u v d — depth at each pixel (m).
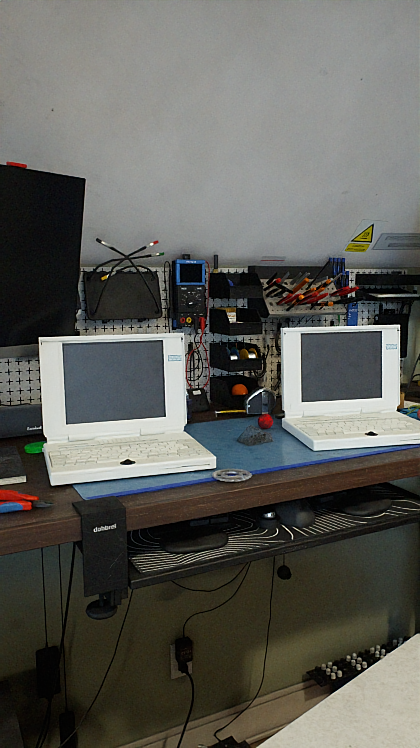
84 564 0.906
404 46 1.382
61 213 1.206
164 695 1.892
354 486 1.130
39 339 1.184
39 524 0.874
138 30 1.163
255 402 1.566
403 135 1.601
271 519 1.129
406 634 2.344
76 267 1.269
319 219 1.761
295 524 1.134
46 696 1.632
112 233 1.552
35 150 1.296
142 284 1.648
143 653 1.839
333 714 0.863
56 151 1.314
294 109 1.424
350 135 1.543
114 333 1.644
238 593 1.966
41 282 1.212
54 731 1.743
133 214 1.524
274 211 1.675
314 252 1.875
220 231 1.671
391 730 0.831
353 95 1.446
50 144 1.296
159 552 1.033
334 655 2.190
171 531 1.092
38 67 1.159
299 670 2.125
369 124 1.534
